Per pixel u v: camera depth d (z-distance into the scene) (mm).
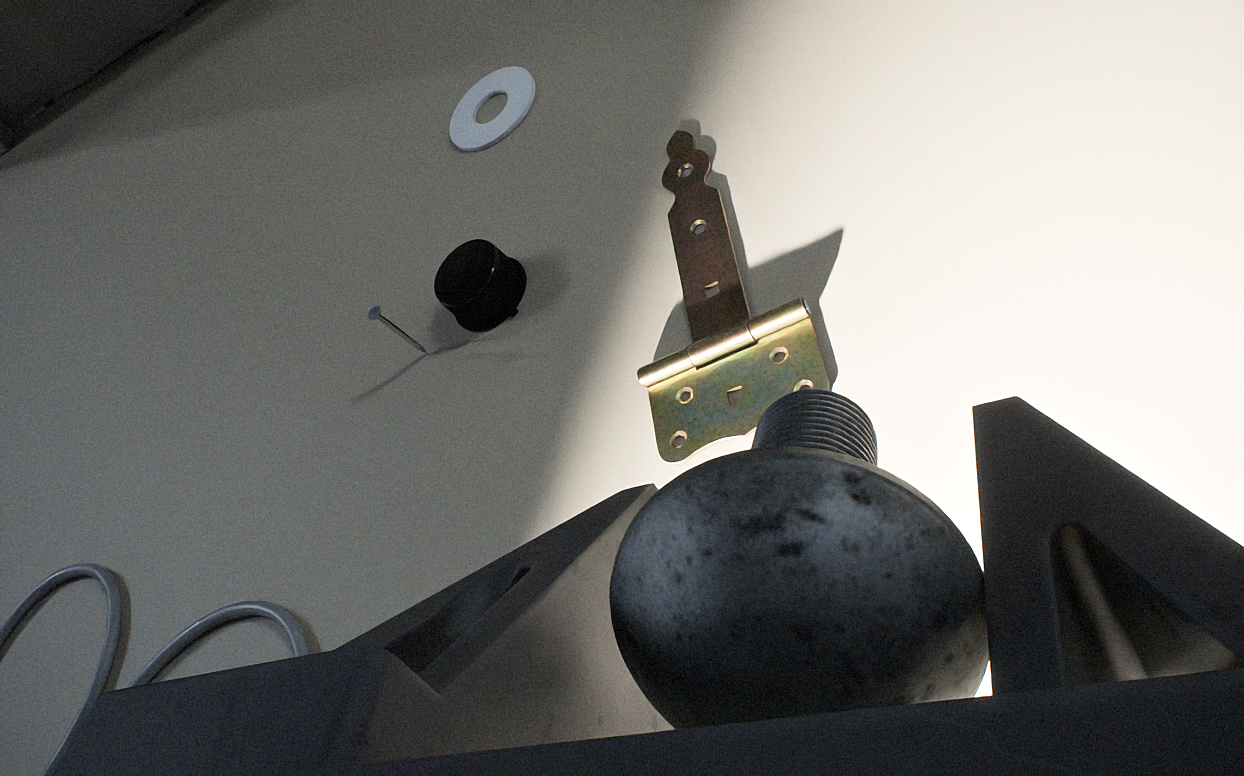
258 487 553
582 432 451
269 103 768
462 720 75
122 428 656
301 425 560
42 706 561
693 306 450
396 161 637
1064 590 80
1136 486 79
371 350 559
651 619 83
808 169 455
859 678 76
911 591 77
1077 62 408
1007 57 427
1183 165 363
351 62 731
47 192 917
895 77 454
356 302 587
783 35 506
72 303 782
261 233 682
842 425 107
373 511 497
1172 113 375
